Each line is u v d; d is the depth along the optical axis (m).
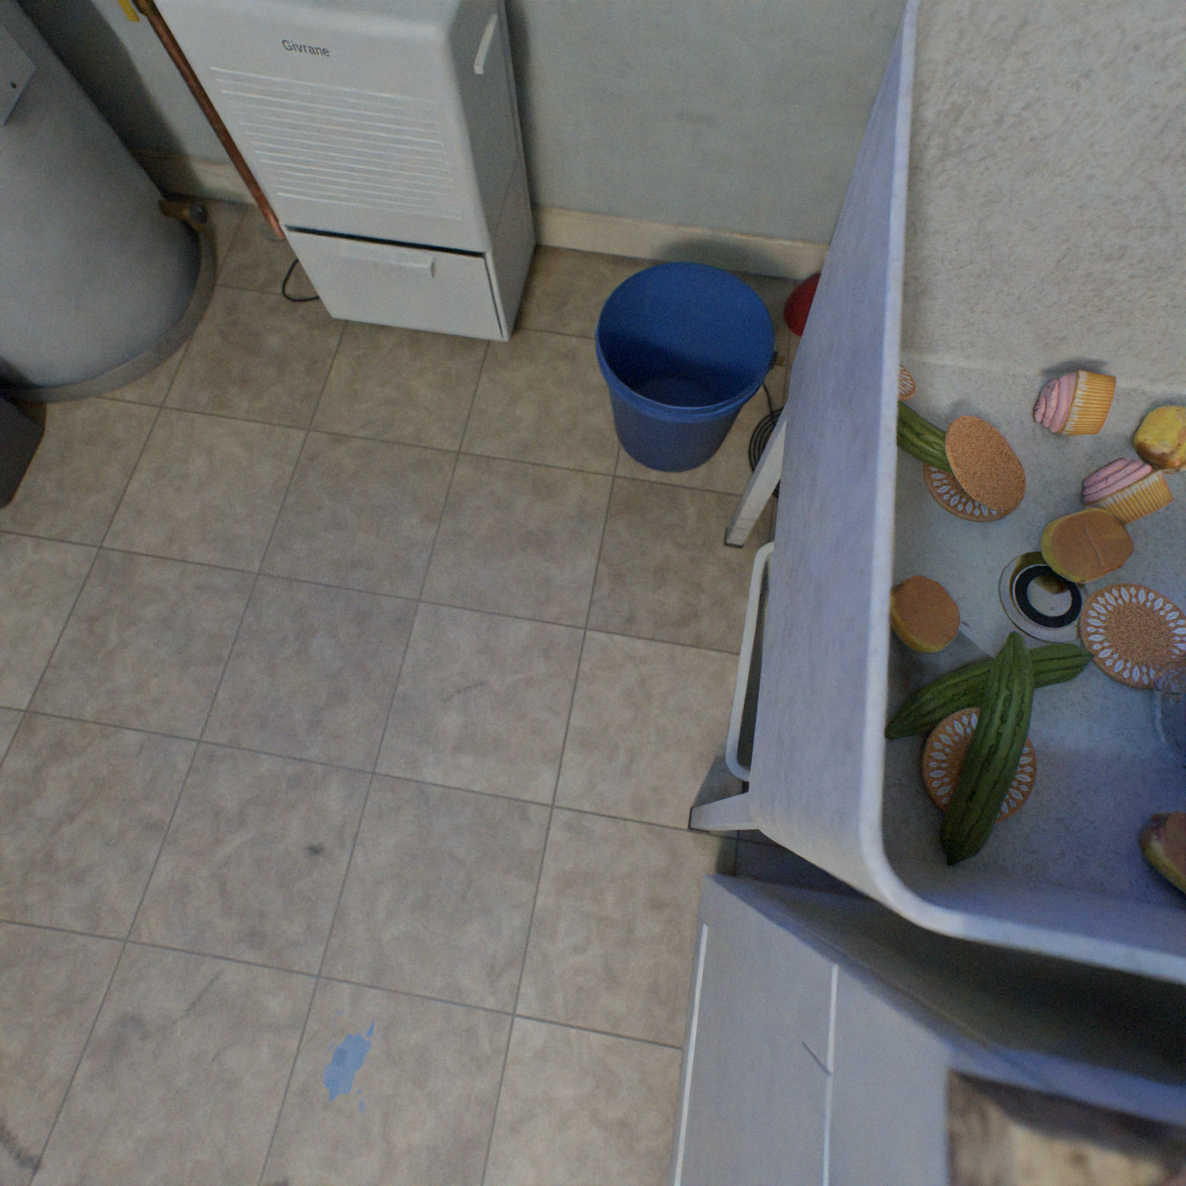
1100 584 0.631
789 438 0.666
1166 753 0.583
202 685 1.156
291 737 1.128
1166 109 0.475
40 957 1.029
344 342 1.374
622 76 1.102
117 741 1.127
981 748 0.536
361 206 1.052
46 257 1.114
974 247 0.588
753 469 1.276
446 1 0.810
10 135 1.004
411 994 1.010
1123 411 0.688
